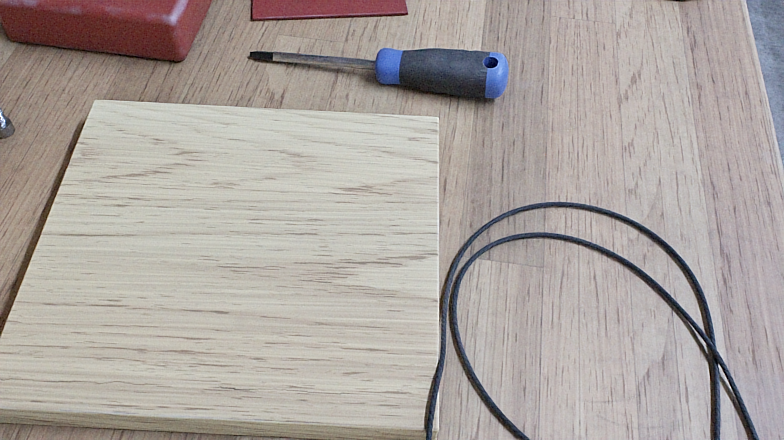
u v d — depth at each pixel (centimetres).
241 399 33.1
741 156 45.2
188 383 33.4
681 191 43.4
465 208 42.2
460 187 43.1
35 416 33.1
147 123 42.9
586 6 53.5
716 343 37.5
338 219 39.2
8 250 39.6
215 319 35.4
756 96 48.4
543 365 36.5
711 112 47.4
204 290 36.3
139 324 35.1
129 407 32.7
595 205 42.6
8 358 33.9
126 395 33.0
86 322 35.1
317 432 33.2
